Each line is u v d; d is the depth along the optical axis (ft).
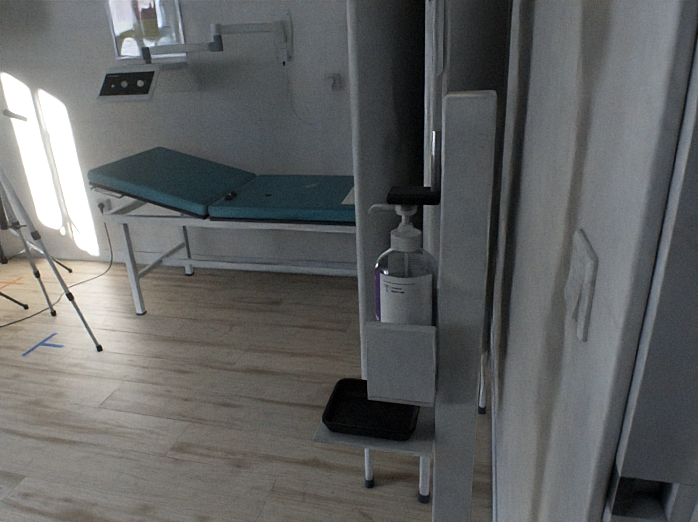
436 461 2.169
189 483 5.620
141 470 5.823
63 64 10.198
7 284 10.867
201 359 7.895
